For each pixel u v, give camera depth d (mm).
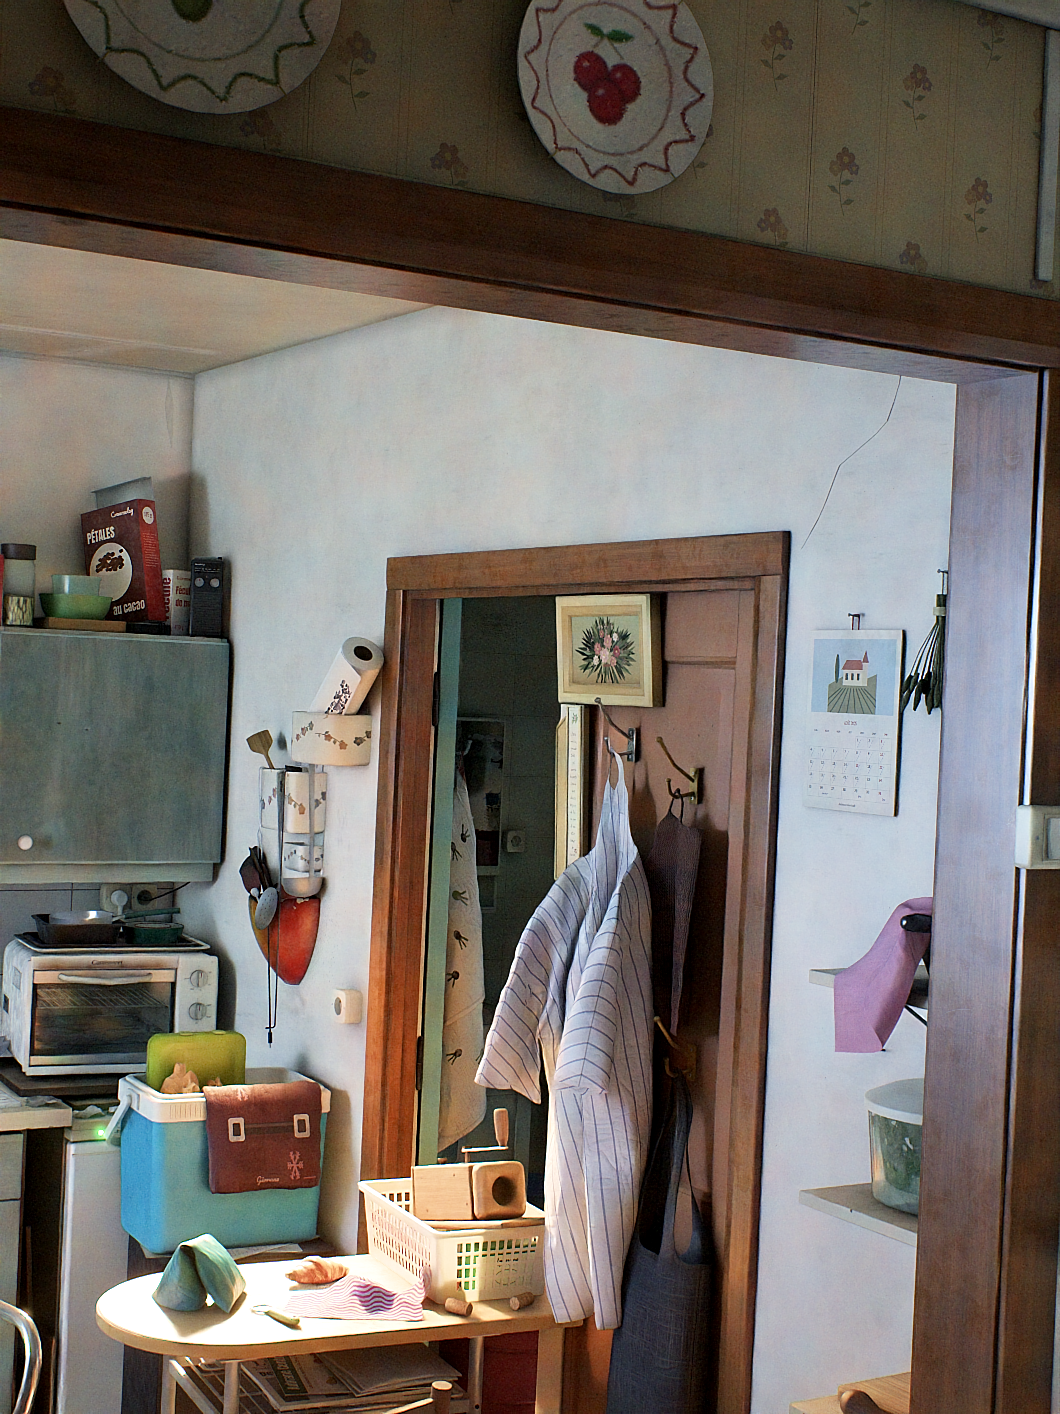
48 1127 4603
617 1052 3475
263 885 4822
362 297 4198
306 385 4788
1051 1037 2173
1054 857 2135
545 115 1820
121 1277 4720
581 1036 3375
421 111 1776
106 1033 4901
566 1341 3746
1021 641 2165
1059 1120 2183
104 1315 3460
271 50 1688
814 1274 3109
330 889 4584
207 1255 3528
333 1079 4538
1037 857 2138
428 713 4350
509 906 6788
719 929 3411
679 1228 3459
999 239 2122
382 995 4325
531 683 6807
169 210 1649
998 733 2189
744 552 3298
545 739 6841
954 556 2257
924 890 2931
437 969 4371
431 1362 3553
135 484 5175
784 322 1970
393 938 4320
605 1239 3443
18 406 5148
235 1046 4517
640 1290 3412
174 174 1648
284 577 4856
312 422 4752
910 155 2058
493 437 4032
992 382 2216
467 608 6674
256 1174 4302
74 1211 4659
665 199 1908
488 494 4041
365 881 4438
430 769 4362
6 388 5131
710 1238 3384
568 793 3762
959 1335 2208
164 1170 4276
